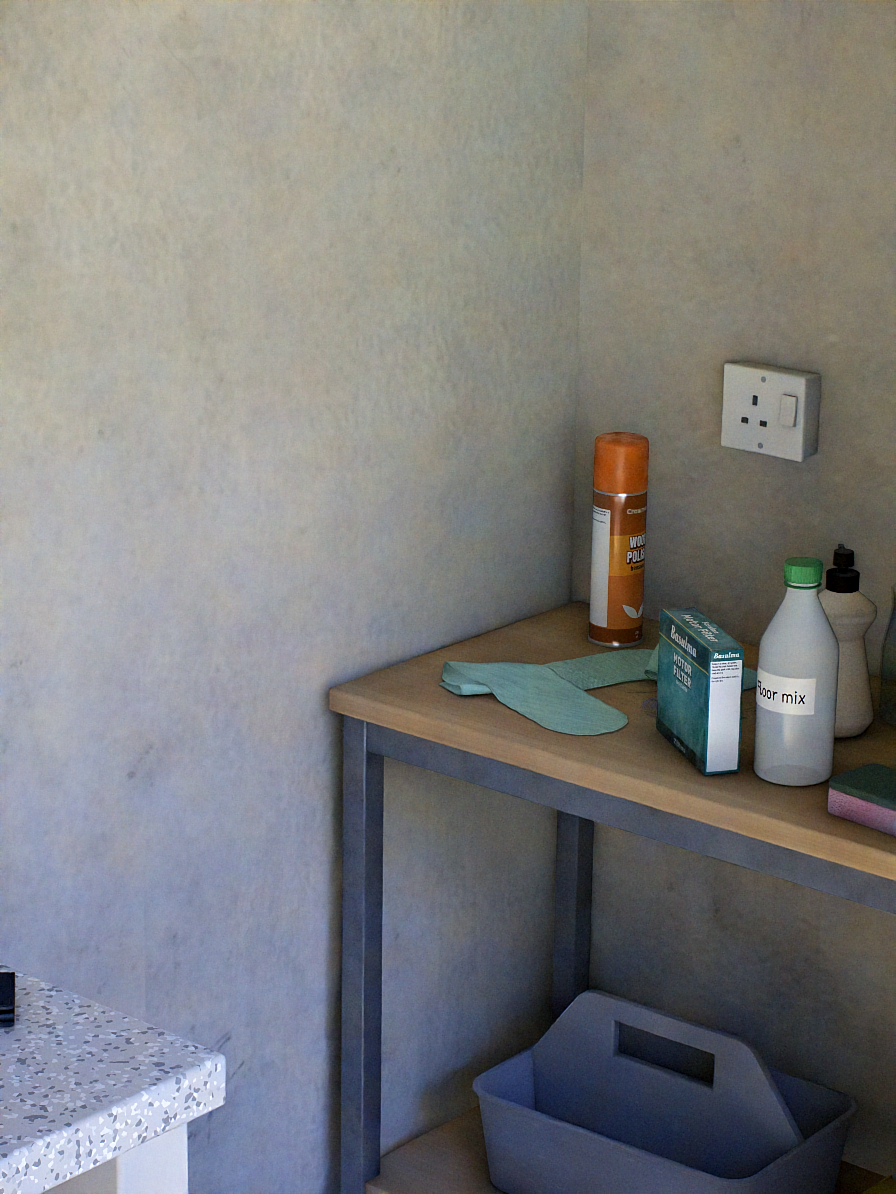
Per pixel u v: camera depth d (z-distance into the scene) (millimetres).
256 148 2718
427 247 2932
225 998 2926
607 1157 2933
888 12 2826
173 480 2722
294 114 2747
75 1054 2111
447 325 2981
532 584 3178
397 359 2931
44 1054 2110
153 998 2844
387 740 2900
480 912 3226
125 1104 2043
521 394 3097
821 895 3105
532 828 3269
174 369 2694
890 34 2830
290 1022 3012
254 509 2814
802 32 2892
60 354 2581
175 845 2824
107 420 2641
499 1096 3073
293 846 2959
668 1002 3274
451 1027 3227
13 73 2476
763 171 2956
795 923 3135
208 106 2659
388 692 2908
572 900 3258
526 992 3324
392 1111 3175
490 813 3203
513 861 3254
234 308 2738
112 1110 2034
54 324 2569
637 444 2997
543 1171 2997
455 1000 3223
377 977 3009
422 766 2877
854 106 2872
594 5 3046
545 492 3163
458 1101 3265
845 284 2923
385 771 3048
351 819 2952
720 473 3071
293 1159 3060
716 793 2656
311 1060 3050
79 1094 2052
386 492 2960
